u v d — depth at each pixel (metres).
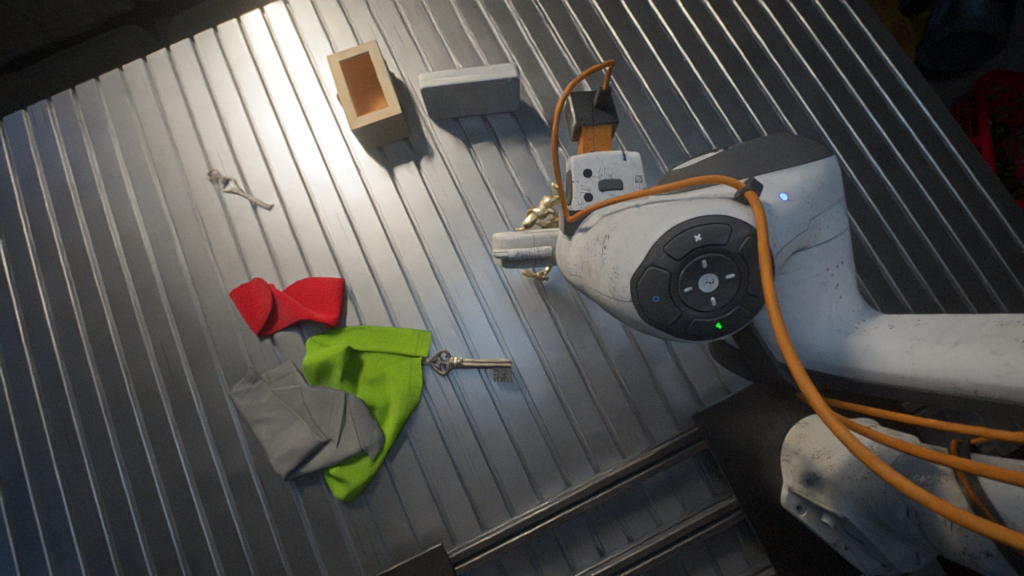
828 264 0.228
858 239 0.633
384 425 0.589
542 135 0.672
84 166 0.674
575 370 0.603
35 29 1.111
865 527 0.445
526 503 0.572
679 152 0.663
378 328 0.617
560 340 0.612
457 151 0.669
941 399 0.189
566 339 0.624
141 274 0.639
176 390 0.606
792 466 0.524
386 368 0.604
